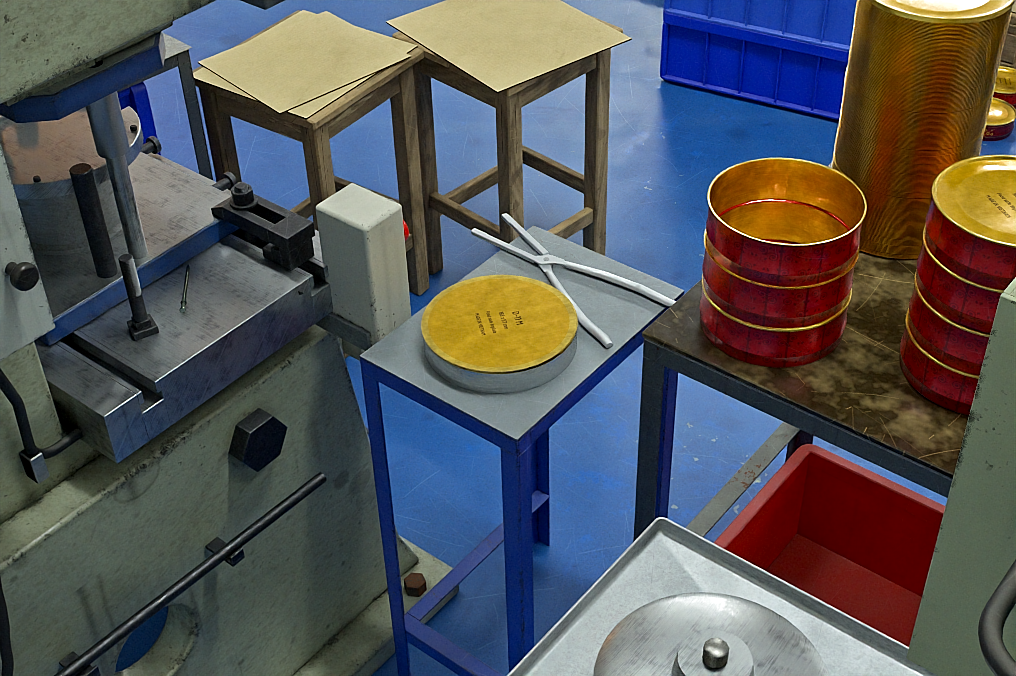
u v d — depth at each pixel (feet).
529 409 5.054
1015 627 2.840
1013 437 2.588
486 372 5.069
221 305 5.159
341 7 12.287
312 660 6.485
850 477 6.721
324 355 5.637
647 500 5.774
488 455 7.771
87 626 5.116
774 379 5.003
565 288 5.622
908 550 6.726
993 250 4.397
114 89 4.766
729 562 3.988
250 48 7.932
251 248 5.446
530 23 8.117
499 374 5.064
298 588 6.158
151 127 7.735
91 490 4.919
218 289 5.237
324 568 6.266
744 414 7.986
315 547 6.139
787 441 6.862
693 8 10.593
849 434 4.828
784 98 10.659
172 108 10.940
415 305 8.867
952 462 4.650
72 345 5.139
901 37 4.984
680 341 5.185
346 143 10.458
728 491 6.603
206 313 5.123
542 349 5.146
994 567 2.790
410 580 6.769
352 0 12.393
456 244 9.387
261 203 5.396
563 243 5.870
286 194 9.925
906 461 4.721
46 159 5.124
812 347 5.015
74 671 4.979
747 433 7.861
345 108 7.488
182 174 5.699
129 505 5.041
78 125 5.315
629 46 11.576
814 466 6.842
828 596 6.853
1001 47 5.094
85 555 4.957
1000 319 2.469
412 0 12.364
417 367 5.255
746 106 10.749
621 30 8.056
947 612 2.944
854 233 4.790
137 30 4.464
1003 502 2.686
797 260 4.736
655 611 3.826
